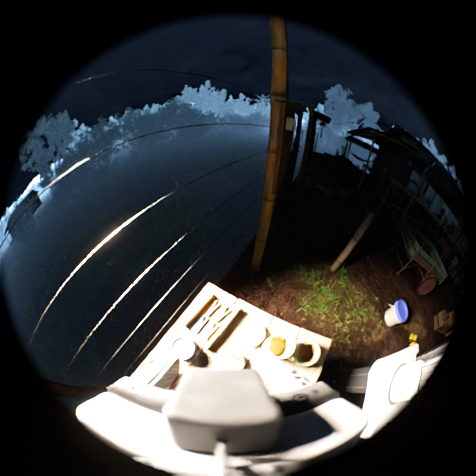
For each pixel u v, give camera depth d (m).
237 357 0.395
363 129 2.586
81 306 1.043
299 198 2.820
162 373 0.073
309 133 1.972
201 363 0.392
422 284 0.892
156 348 0.412
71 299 1.126
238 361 0.384
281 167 0.734
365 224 0.992
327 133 11.931
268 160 0.778
